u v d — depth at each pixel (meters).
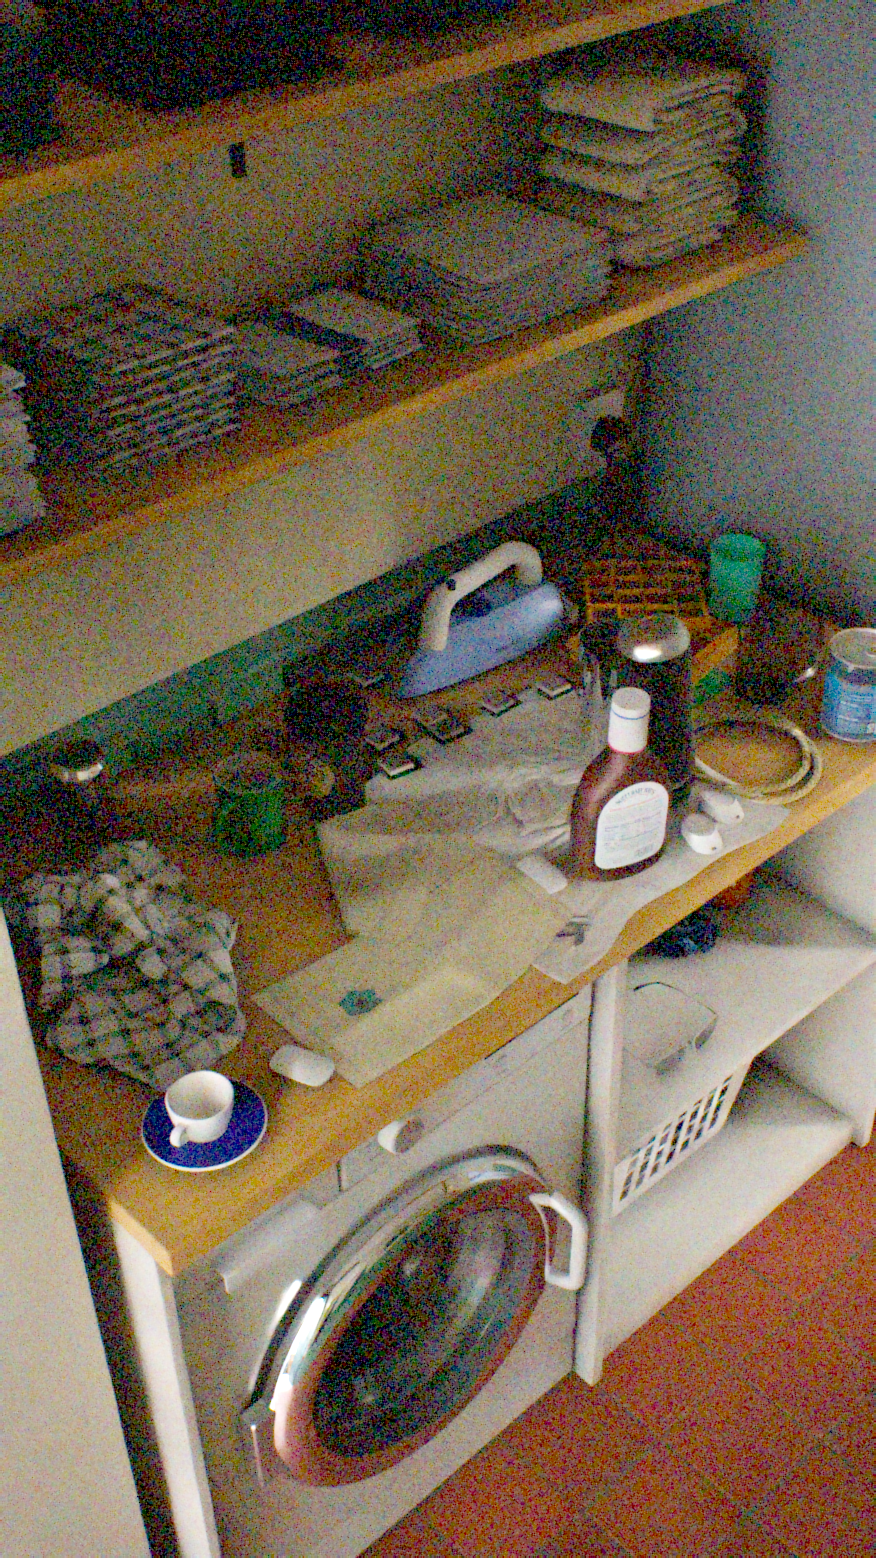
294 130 1.912
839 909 2.620
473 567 2.258
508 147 2.144
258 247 1.949
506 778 2.136
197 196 1.863
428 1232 1.923
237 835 2.006
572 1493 2.361
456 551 2.396
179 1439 1.824
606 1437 2.427
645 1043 2.417
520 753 2.176
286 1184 1.665
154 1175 1.654
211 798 2.112
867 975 2.638
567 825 2.062
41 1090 1.491
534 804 2.094
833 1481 2.371
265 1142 1.684
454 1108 1.930
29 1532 1.771
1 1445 1.674
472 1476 2.384
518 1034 1.953
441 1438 2.290
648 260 2.056
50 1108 1.722
